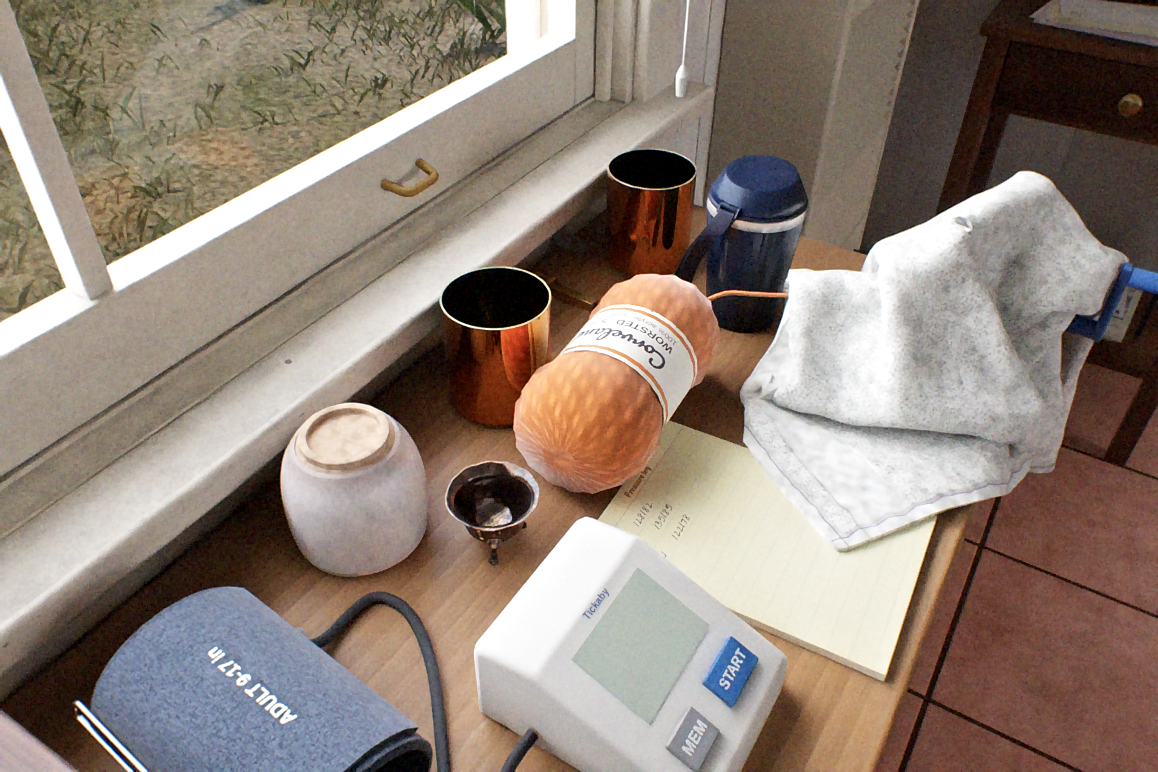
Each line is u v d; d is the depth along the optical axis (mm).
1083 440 1786
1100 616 1467
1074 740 1303
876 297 687
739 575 583
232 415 582
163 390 601
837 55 1067
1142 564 1551
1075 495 1672
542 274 847
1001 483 668
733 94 1162
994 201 698
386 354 652
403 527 573
